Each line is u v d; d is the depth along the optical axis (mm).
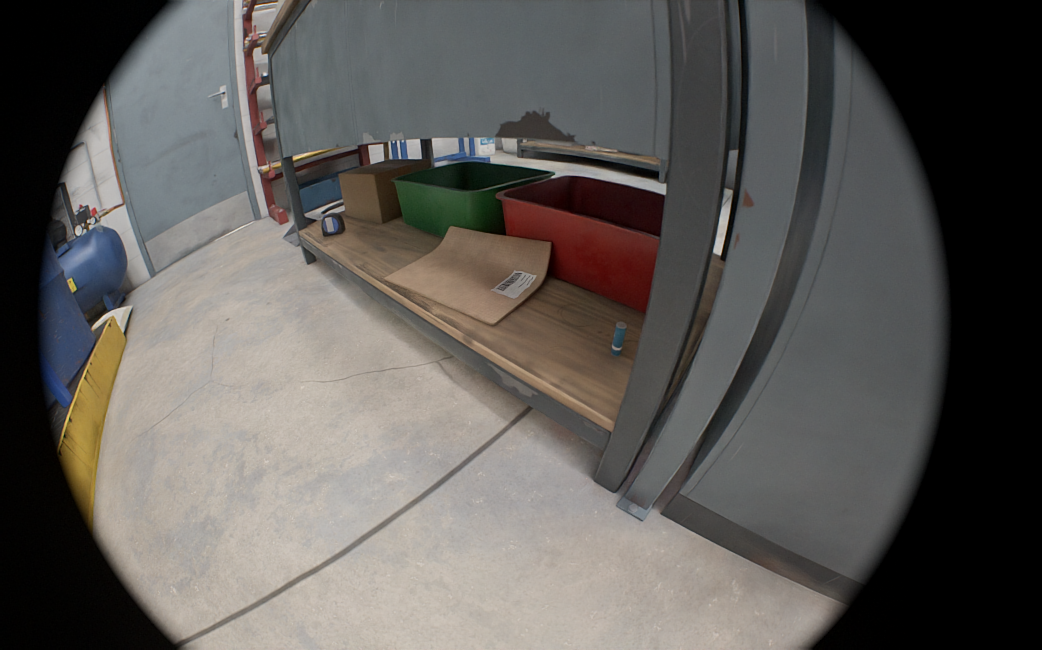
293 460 469
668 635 225
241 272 1162
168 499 342
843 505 156
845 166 102
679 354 265
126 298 1190
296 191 972
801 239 179
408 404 580
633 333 487
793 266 194
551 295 584
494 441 510
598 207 773
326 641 231
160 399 552
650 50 157
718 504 291
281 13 443
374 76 371
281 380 631
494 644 251
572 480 443
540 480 448
